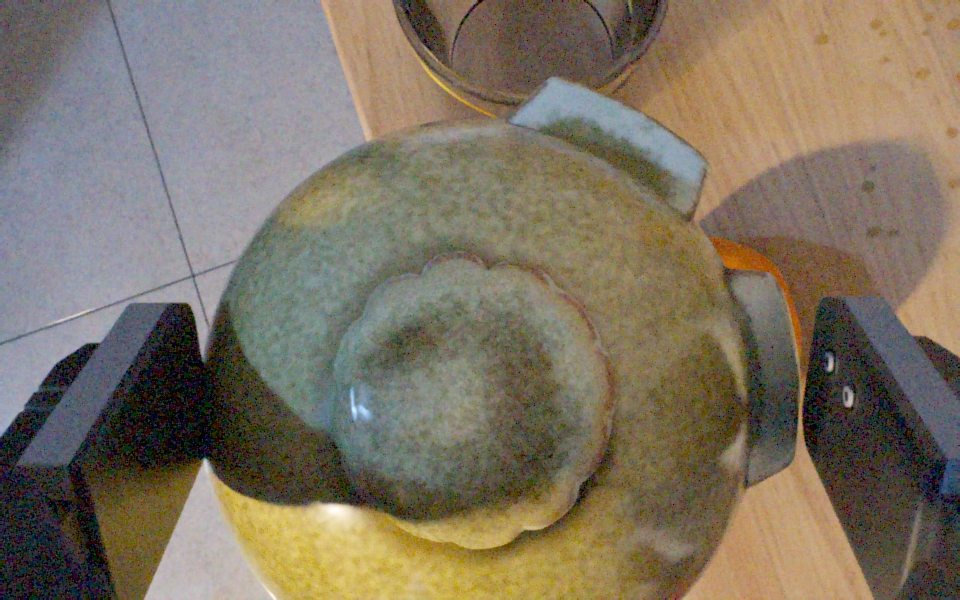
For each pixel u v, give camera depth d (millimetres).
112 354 115
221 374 125
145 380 113
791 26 394
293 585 123
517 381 106
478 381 105
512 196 117
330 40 1281
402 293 108
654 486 115
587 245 115
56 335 1269
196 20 1291
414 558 112
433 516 106
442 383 105
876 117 390
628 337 113
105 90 1290
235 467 123
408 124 398
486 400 105
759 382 135
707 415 119
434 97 399
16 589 80
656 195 132
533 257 113
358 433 106
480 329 106
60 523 95
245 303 124
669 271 121
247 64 1284
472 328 106
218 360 127
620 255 117
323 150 1271
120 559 105
